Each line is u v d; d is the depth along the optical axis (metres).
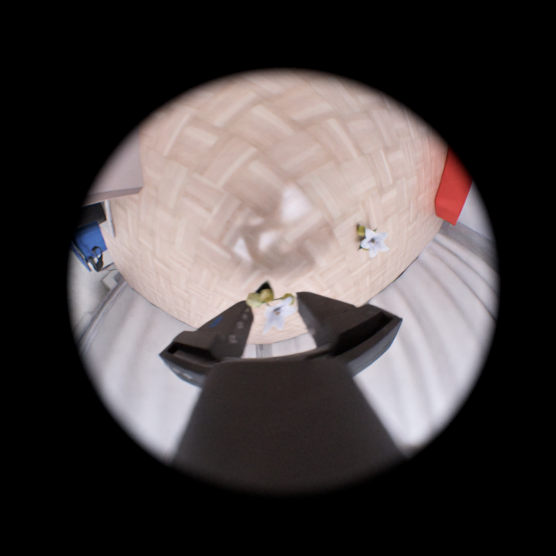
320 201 0.075
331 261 0.137
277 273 0.144
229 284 0.148
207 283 0.139
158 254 0.070
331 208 0.080
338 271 0.153
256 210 0.079
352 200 0.069
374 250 0.092
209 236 0.087
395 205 0.052
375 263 0.145
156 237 0.052
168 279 0.112
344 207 0.077
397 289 0.193
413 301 0.130
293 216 0.088
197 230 0.077
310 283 0.167
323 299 0.081
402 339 0.115
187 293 0.149
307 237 0.108
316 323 0.056
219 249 0.103
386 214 0.069
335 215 0.086
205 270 0.120
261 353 0.483
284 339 0.448
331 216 0.088
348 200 0.070
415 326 0.093
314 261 0.135
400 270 0.174
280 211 0.083
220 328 0.053
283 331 0.342
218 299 0.173
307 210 0.084
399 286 0.194
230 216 0.078
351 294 0.215
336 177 0.051
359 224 0.091
